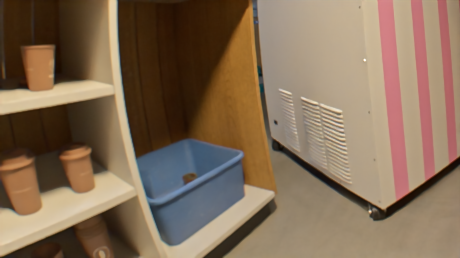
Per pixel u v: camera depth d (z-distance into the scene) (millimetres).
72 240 359
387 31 941
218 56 945
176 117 957
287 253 675
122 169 424
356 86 906
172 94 961
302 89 1180
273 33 1394
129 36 805
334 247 720
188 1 997
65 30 518
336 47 982
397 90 944
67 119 516
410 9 1036
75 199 300
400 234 781
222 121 933
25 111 386
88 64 466
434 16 1137
